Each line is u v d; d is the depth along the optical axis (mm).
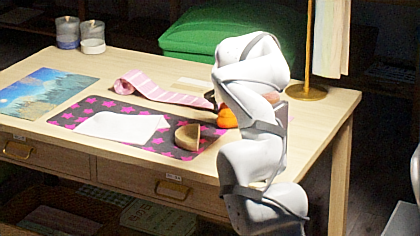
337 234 2866
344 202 2826
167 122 2552
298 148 2370
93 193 3237
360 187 3584
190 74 2931
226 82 1855
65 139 2462
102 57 3114
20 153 2605
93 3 5384
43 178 3720
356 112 4323
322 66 2670
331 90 2767
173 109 2647
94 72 2969
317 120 2546
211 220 2904
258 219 1728
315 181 3642
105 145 2414
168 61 3059
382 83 4081
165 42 3189
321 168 3754
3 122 2581
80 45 3248
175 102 2667
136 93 2778
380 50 4501
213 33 3139
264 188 1748
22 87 2839
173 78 2899
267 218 1737
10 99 2742
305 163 2284
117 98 2741
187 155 2341
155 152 2363
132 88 2744
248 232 1735
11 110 2657
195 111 2629
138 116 2560
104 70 2986
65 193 3041
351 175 3687
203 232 2975
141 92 2785
